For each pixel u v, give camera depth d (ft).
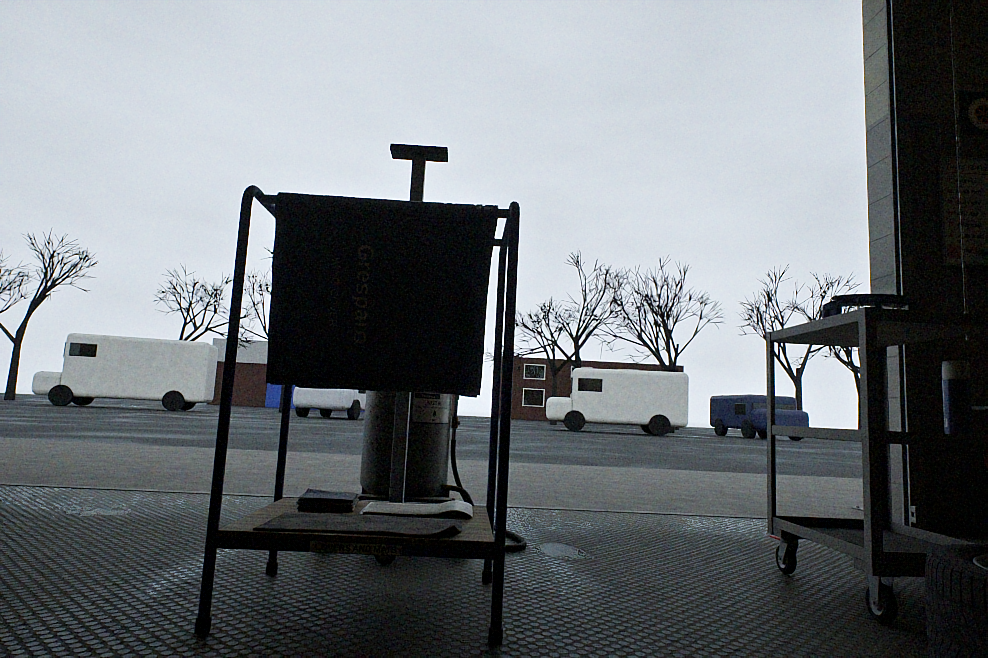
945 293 11.194
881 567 5.325
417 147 7.840
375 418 8.672
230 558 6.497
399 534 4.579
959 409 5.715
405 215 5.118
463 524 5.183
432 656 4.195
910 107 11.626
